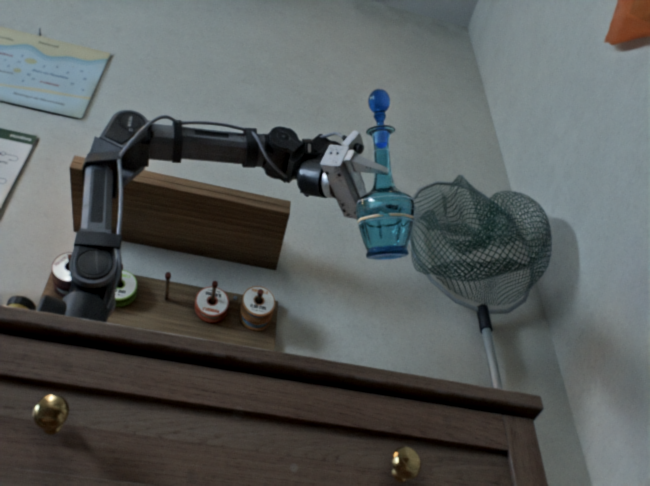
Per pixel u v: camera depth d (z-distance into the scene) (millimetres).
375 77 2091
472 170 1895
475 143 1993
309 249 1511
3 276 1248
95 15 1900
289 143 1134
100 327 716
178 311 1285
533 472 756
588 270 1424
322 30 2198
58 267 1218
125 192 1289
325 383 769
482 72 2274
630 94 1371
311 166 1119
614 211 1362
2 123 1514
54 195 1413
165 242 1383
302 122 1827
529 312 1569
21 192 1394
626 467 1198
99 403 680
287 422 723
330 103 1926
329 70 2044
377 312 1440
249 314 1287
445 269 1471
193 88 1796
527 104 1867
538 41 1860
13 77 1617
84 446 646
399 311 1460
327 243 1540
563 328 1488
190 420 694
